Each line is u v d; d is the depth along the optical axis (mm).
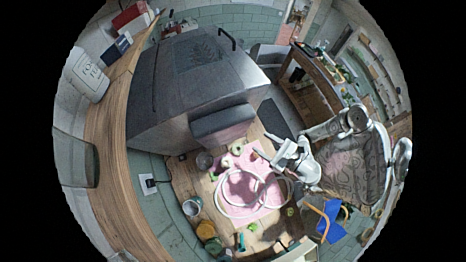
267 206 445
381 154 102
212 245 312
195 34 317
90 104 101
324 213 742
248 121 273
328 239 423
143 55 289
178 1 611
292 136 1526
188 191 467
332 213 723
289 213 407
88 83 55
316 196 1223
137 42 173
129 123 194
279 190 483
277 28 1601
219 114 253
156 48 300
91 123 87
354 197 199
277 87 1815
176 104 208
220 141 356
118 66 136
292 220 422
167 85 224
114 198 61
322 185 411
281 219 428
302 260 183
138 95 221
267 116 1609
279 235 390
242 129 327
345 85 844
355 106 210
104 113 95
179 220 369
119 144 90
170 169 496
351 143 257
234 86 226
